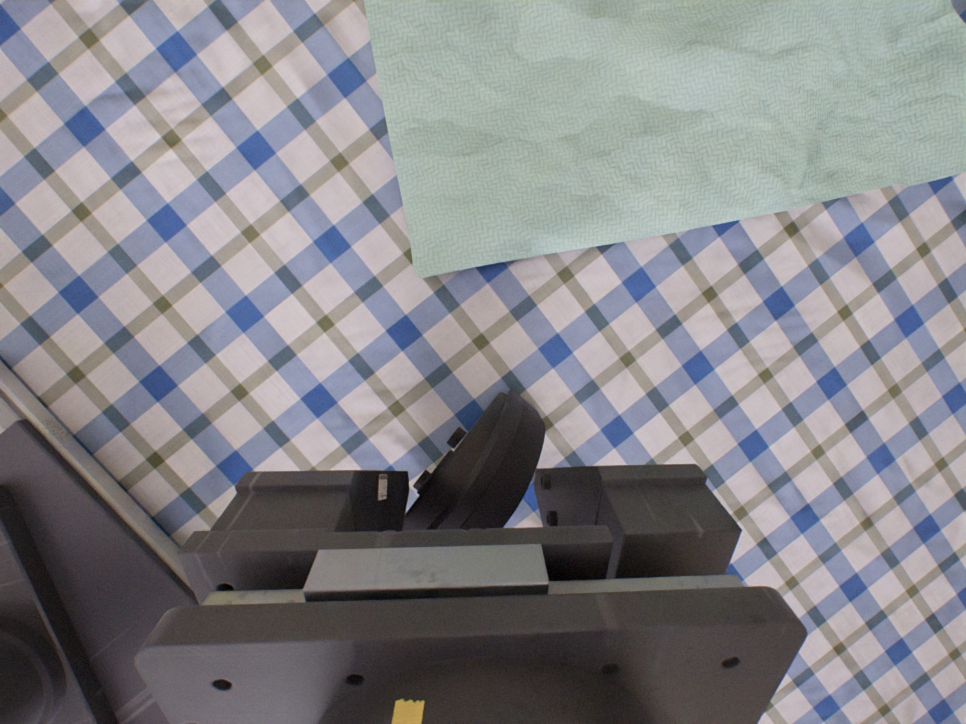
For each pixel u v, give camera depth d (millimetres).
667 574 87
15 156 222
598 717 58
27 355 232
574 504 117
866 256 259
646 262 250
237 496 88
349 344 244
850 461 272
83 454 235
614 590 72
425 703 57
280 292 238
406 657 60
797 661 284
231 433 244
